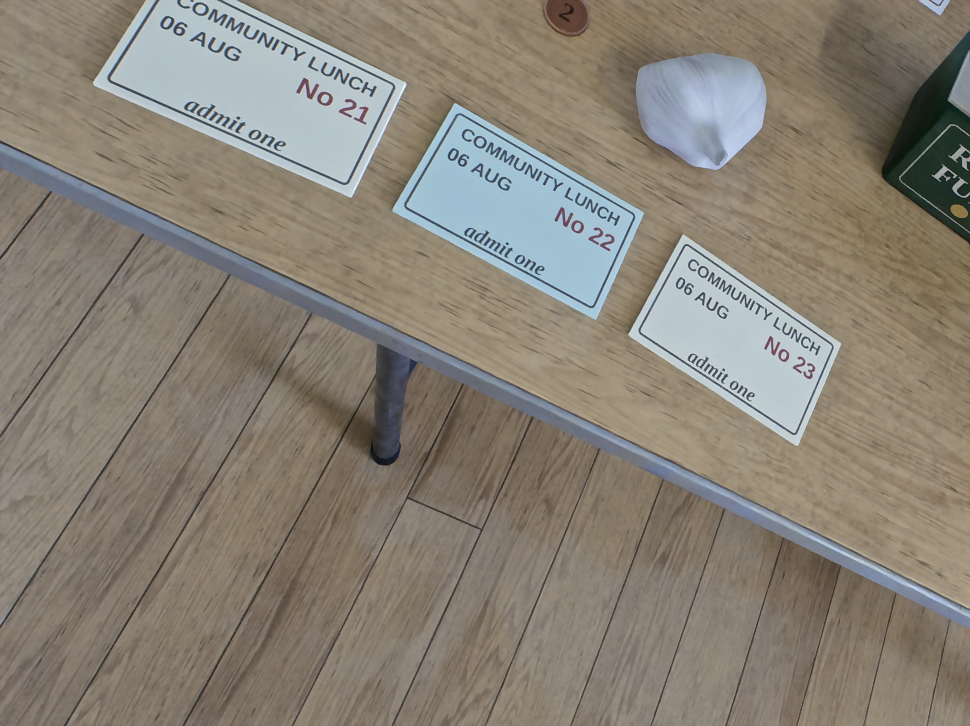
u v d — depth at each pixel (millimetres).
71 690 941
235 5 476
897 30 643
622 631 1146
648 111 517
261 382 1071
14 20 440
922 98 599
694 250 536
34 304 1013
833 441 540
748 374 528
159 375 1037
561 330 496
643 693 1137
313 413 1082
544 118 525
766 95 587
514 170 507
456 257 485
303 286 455
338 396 1097
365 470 1086
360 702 1026
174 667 975
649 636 1157
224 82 464
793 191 576
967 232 608
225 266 455
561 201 513
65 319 1020
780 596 1234
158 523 1001
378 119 487
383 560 1069
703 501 1228
